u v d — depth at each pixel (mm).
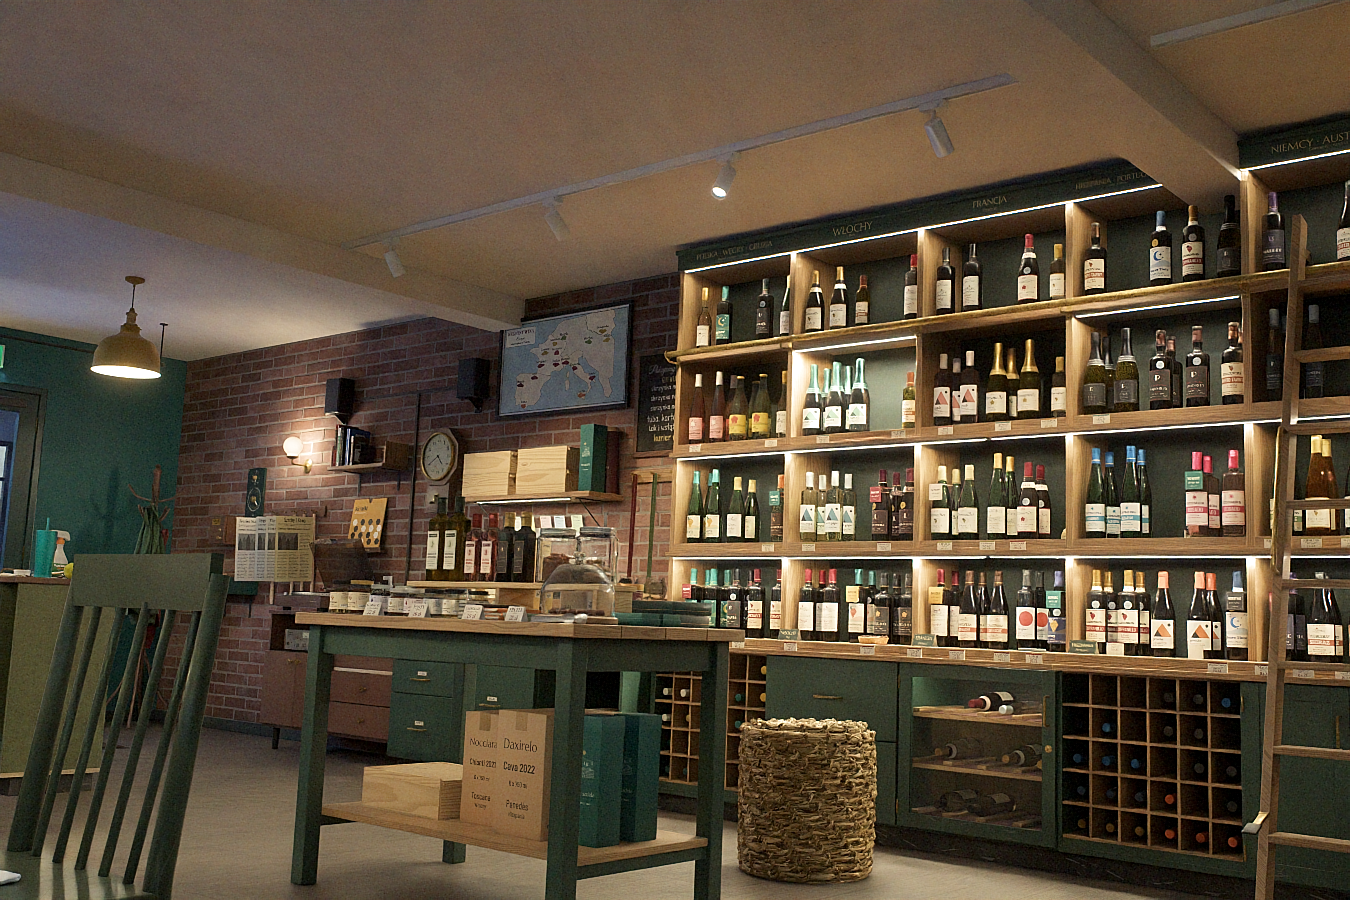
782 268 6130
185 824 4980
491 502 7052
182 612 9330
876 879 4416
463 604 3740
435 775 3984
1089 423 4861
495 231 6141
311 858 3990
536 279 6981
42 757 1922
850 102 4480
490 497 7023
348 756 7527
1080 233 5054
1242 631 4471
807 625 5599
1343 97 4284
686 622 3772
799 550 5618
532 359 7306
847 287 6018
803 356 5831
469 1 3852
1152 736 4513
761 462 6206
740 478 5952
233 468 9138
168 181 5600
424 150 5105
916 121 4624
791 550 5644
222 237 6021
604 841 3516
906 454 5708
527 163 5205
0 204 5470
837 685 5282
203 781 6216
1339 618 4386
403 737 6681
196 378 9607
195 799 5630
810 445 5618
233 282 7301
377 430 8144
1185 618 4862
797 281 5829
